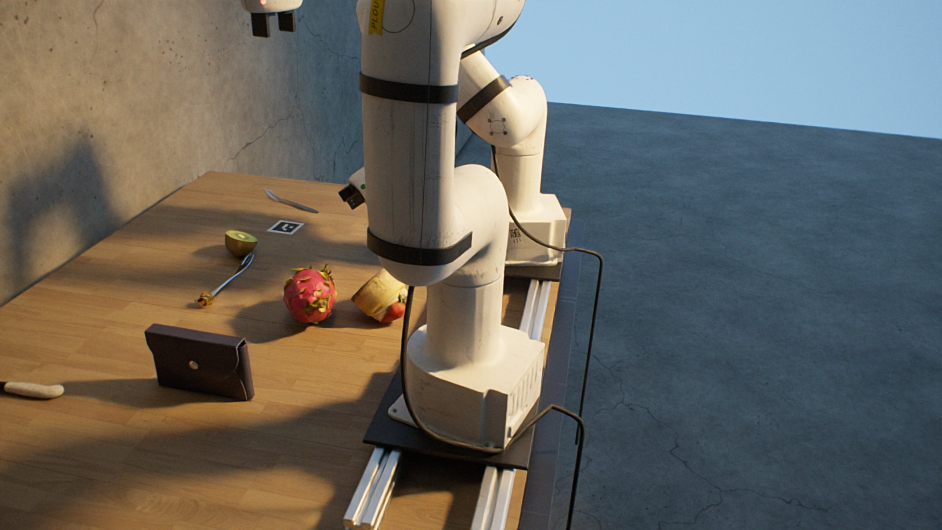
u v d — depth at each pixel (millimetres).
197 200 1389
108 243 1208
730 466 2068
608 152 4671
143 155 1415
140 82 1375
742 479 2022
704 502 1939
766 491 1981
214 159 1682
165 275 1113
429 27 487
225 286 1088
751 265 3250
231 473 736
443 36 491
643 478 2017
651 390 2388
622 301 2920
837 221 3749
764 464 2079
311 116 2206
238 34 1713
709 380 2447
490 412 715
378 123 530
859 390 2414
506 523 688
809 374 2493
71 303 1029
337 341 963
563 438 2161
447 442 695
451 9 489
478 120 934
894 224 3738
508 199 1076
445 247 572
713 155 4689
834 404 2342
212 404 835
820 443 2166
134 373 884
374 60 511
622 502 1933
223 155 1720
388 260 588
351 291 1086
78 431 785
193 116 1571
